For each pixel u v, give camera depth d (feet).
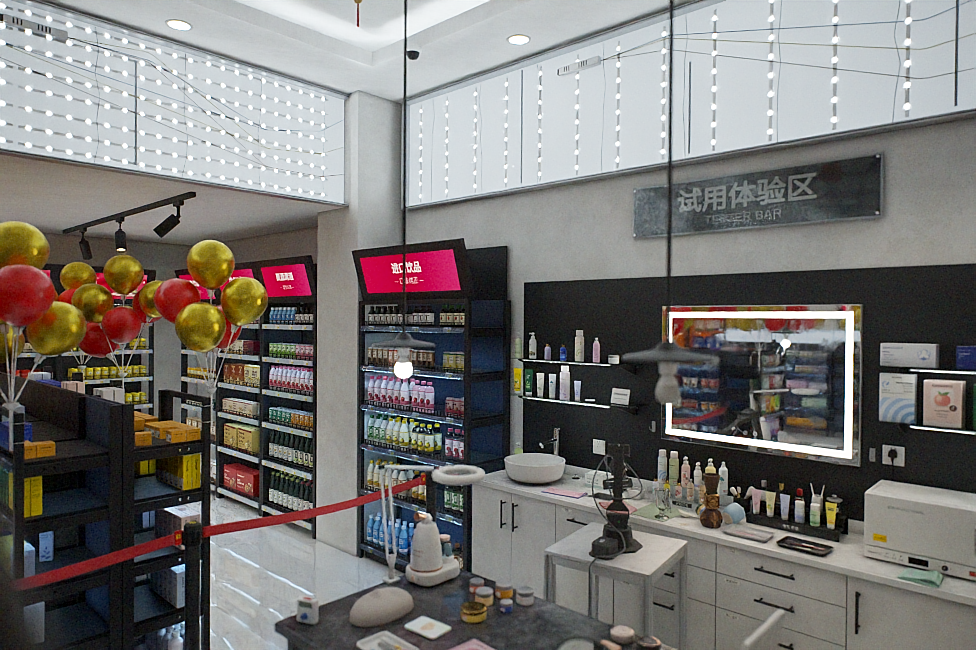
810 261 10.560
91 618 10.037
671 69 5.173
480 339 15.402
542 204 14.275
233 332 10.711
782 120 10.815
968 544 8.232
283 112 15.575
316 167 16.249
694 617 10.184
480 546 13.304
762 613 9.476
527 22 12.611
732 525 10.313
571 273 13.757
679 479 11.498
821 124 10.409
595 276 13.351
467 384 13.827
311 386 18.149
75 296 12.849
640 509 11.246
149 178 13.477
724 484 11.151
